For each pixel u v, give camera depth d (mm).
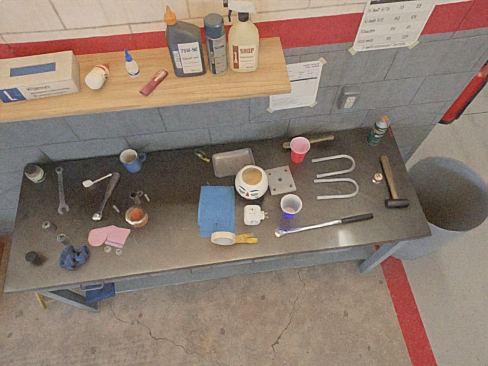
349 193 1748
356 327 2300
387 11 1292
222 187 1742
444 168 2183
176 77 1238
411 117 1923
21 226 1674
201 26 1245
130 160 1823
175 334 2282
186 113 1643
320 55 1438
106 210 1709
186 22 1102
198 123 1720
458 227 2232
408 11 1305
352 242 1638
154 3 1147
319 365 2204
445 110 1907
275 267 2246
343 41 1390
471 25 1409
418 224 1677
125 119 1627
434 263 2484
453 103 1937
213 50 1141
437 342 2262
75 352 2238
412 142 2166
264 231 1660
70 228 1669
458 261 2490
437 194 2388
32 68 1172
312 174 1796
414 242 2174
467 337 2276
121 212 1704
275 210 1708
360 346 2252
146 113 1609
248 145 1874
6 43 1210
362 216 1669
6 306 2362
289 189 1746
